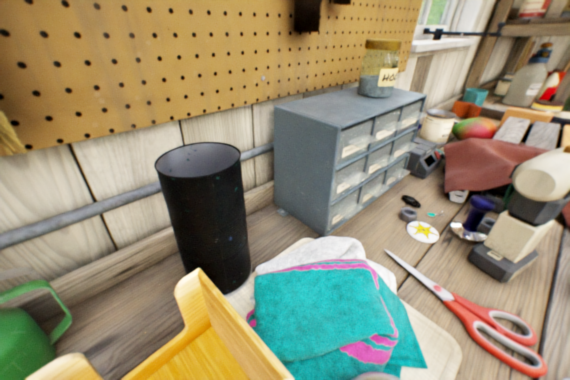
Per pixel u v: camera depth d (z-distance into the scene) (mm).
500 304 373
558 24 1069
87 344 319
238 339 253
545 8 1133
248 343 232
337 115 417
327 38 510
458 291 389
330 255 361
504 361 307
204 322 317
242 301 367
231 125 466
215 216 301
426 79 993
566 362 315
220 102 406
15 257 325
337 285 307
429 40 992
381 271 391
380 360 274
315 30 437
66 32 260
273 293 313
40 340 286
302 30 418
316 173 439
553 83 1386
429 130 863
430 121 852
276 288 315
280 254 443
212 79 382
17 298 322
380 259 440
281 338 283
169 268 417
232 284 365
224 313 255
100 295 374
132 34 296
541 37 2374
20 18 239
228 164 364
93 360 304
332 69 557
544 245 476
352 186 496
